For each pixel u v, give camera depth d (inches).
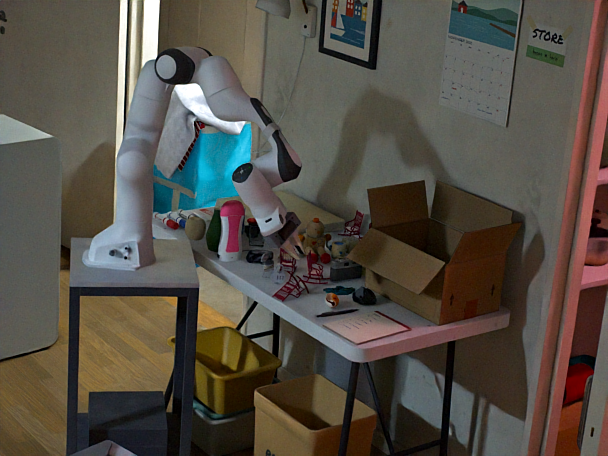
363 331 139.22
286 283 148.17
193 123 227.49
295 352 189.21
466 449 160.41
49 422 174.35
